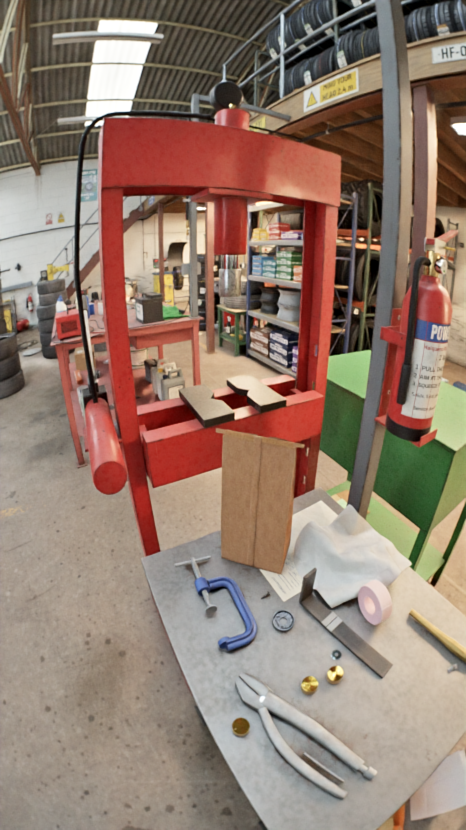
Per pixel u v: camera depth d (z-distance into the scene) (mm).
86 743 728
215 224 751
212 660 430
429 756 261
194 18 3117
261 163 687
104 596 1344
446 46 898
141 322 2292
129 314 2667
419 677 378
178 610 507
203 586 530
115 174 538
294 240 3203
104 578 1437
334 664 421
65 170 6305
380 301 670
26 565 1402
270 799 244
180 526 1814
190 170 614
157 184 592
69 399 2059
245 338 4787
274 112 2079
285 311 3783
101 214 564
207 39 3679
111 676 1002
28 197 6043
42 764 588
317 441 1151
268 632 478
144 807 568
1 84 1885
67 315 1906
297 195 769
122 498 1988
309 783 261
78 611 1241
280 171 719
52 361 4579
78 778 595
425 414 621
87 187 6817
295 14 1917
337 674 395
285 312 3785
